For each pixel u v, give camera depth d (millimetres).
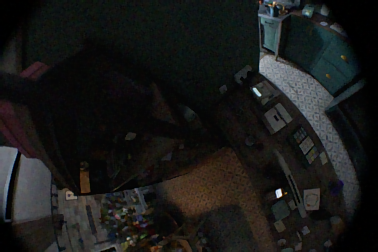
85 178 2516
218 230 1211
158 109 328
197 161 924
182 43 302
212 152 846
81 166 2238
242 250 779
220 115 770
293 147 357
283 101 438
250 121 607
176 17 196
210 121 928
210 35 288
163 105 315
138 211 1464
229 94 755
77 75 146
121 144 391
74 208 1548
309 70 485
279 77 956
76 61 78
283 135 433
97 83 292
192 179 1798
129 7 119
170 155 662
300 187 277
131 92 299
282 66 885
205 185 1612
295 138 347
